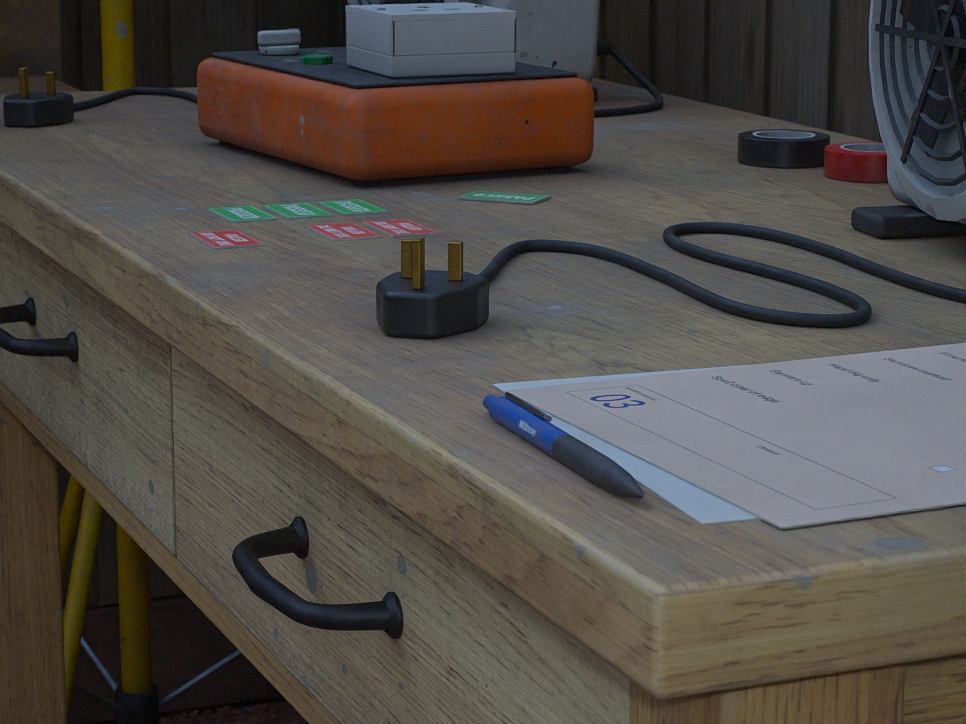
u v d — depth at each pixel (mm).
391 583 1066
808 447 881
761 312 1107
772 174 1574
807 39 1916
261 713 3068
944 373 1000
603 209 1430
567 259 1266
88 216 1398
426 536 1021
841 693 792
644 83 1978
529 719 933
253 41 2915
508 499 824
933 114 1280
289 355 1040
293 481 1186
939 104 1273
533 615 921
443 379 993
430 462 888
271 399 1064
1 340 1615
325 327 1094
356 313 1125
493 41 1547
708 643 732
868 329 1094
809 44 1914
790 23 1943
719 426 911
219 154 1659
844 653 752
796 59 1937
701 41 2079
